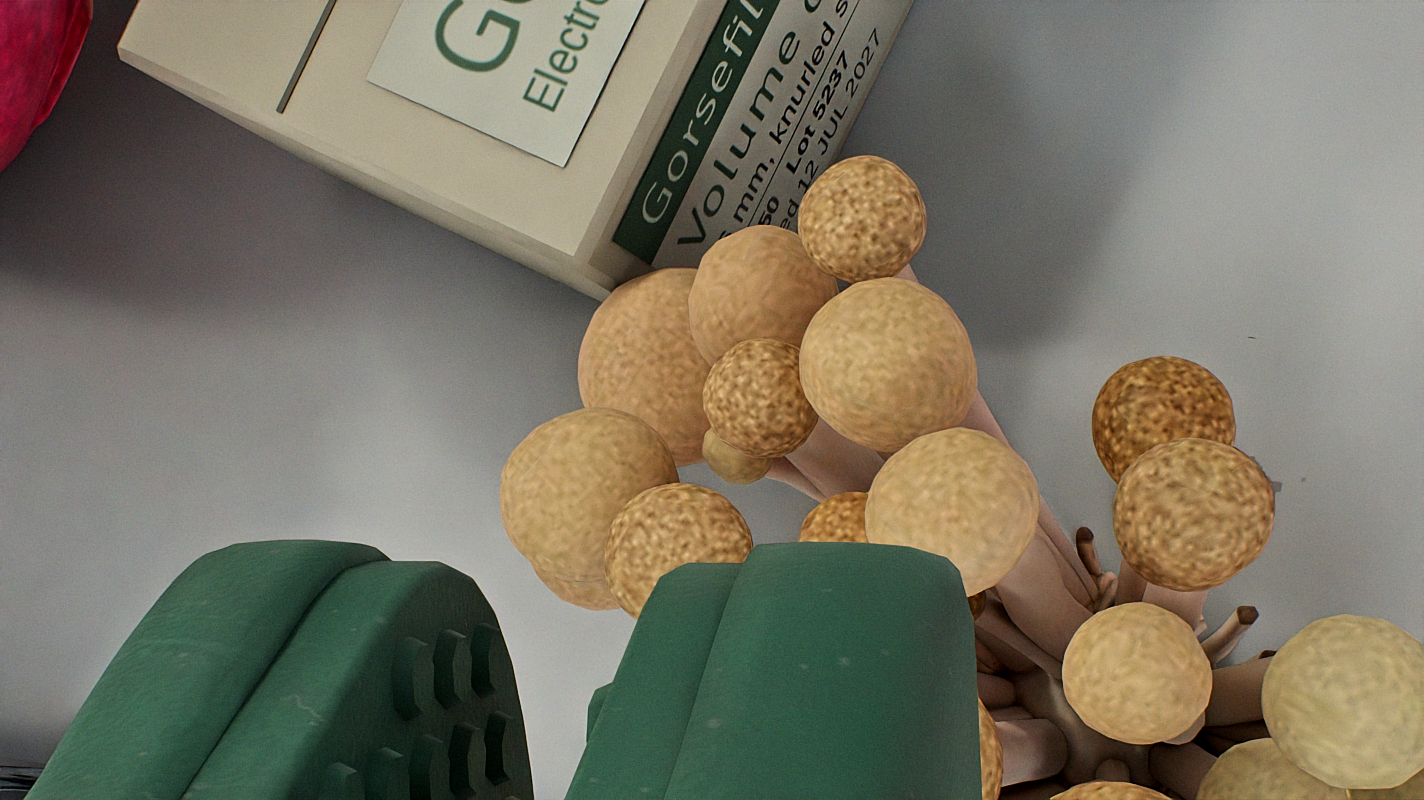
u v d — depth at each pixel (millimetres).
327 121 249
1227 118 264
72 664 311
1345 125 259
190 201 314
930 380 197
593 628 284
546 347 291
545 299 292
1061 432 266
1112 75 270
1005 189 273
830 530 197
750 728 73
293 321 305
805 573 81
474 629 93
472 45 243
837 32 263
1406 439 252
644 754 73
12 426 319
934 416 199
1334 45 261
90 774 75
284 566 86
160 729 77
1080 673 175
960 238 274
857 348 197
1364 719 176
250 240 310
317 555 87
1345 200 258
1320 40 262
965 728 83
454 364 296
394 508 296
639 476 214
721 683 75
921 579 82
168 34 258
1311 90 261
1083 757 242
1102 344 266
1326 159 260
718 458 223
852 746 73
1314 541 254
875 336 197
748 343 212
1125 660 173
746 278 223
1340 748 176
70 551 313
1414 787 191
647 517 203
